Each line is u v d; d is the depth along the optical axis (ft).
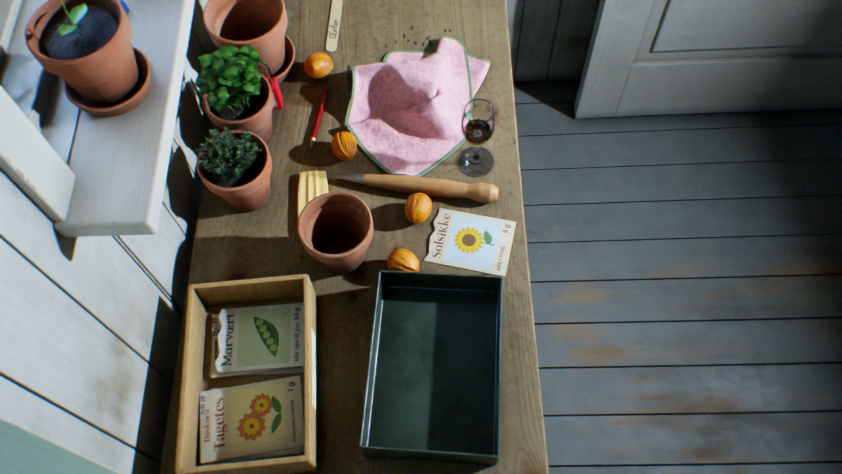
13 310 1.909
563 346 5.884
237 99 3.039
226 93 2.991
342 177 3.222
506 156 3.290
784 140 6.696
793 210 6.370
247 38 3.541
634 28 5.838
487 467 2.679
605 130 6.819
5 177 1.891
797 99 6.676
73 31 2.121
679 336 5.892
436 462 2.693
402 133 3.342
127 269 2.601
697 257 6.199
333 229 3.064
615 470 5.442
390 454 2.642
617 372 5.774
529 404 2.777
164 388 2.913
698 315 5.967
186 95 3.267
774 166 6.575
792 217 6.340
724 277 6.127
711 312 5.975
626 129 6.815
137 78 2.272
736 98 6.647
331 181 3.263
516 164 3.269
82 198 2.145
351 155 3.239
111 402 2.452
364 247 2.836
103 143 2.231
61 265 2.155
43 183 2.003
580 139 6.785
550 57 6.857
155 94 2.310
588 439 5.548
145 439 2.720
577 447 5.524
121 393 2.528
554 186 6.565
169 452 2.746
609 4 5.608
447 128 3.288
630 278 6.133
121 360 2.534
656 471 5.429
